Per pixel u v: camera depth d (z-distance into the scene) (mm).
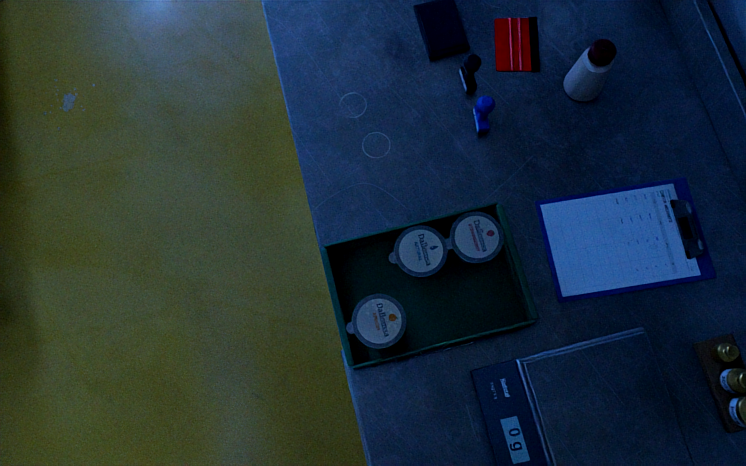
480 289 930
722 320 906
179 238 1864
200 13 2058
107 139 1959
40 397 1765
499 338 915
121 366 1775
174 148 1939
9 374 1786
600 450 812
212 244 1854
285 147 1921
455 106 1013
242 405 1730
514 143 992
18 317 1827
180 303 1813
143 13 2070
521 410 846
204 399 1740
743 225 939
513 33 1039
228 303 1806
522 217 960
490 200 970
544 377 838
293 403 1724
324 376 1739
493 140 995
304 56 1051
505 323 916
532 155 985
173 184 1909
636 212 949
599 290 922
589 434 817
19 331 1817
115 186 1917
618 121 992
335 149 1005
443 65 1033
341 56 1047
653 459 805
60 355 1792
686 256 927
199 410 1733
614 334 862
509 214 962
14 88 2023
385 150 1000
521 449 838
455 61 1034
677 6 995
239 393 1739
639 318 912
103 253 1864
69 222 1895
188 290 1822
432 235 873
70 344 1799
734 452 860
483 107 934
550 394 832
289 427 1709
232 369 1757
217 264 1837
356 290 940
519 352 909
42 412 1754
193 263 1842
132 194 1907
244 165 1913
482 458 875
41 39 2065
